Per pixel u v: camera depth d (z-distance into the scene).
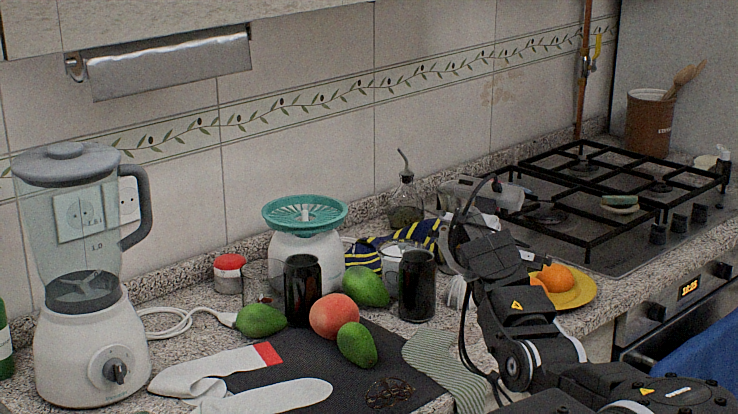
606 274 1.824
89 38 1.183
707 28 2.395
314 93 1.910
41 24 1.135
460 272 1.163
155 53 1.426
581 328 1.659
